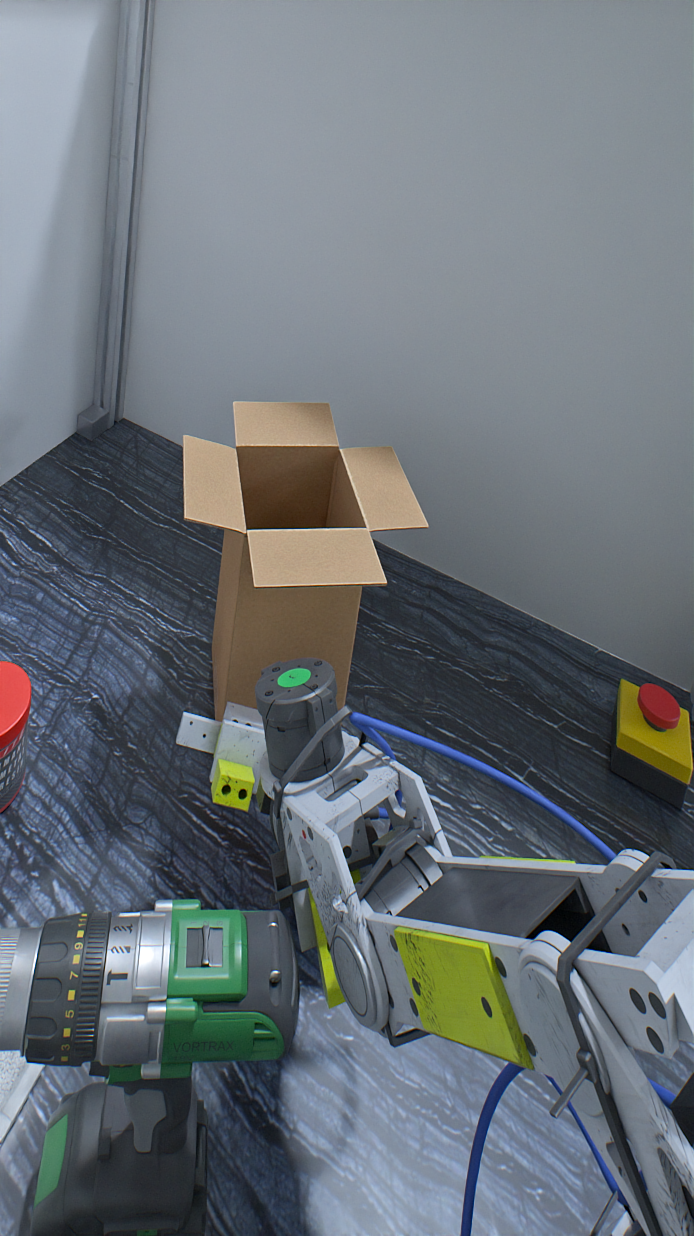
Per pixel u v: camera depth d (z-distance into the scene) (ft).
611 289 2.717
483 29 2.854
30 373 3.460
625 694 2.503
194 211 3.645
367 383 3.262
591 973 0.912
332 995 1.392
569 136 2.736
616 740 2.400
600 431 2.787
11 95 3.049
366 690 2.596
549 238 2.809
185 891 1.966
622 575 2.800
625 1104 0.847
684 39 2.520
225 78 3.473
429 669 2.704
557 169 2.769
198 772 2.267
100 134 3.621
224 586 2.466
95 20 3.441
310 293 3.361
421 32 2.978
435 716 2.527
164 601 2.878
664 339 2.645
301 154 3.311
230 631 2.248
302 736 1.590
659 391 2.670
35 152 3.234
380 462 2.534
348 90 3.164
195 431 3.787
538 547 2.952
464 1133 1.591
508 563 3.021
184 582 2.979
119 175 3.734
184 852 2.054
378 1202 1.487
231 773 1.813
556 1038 0.919
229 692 2.242
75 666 2.570
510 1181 1.532
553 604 2.945
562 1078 0.911
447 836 2.163
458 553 3.127
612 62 2.639
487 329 2.966
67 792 2.173
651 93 2.586
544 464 2.906
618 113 2.646
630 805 2.303
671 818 2.277
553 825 2.223
